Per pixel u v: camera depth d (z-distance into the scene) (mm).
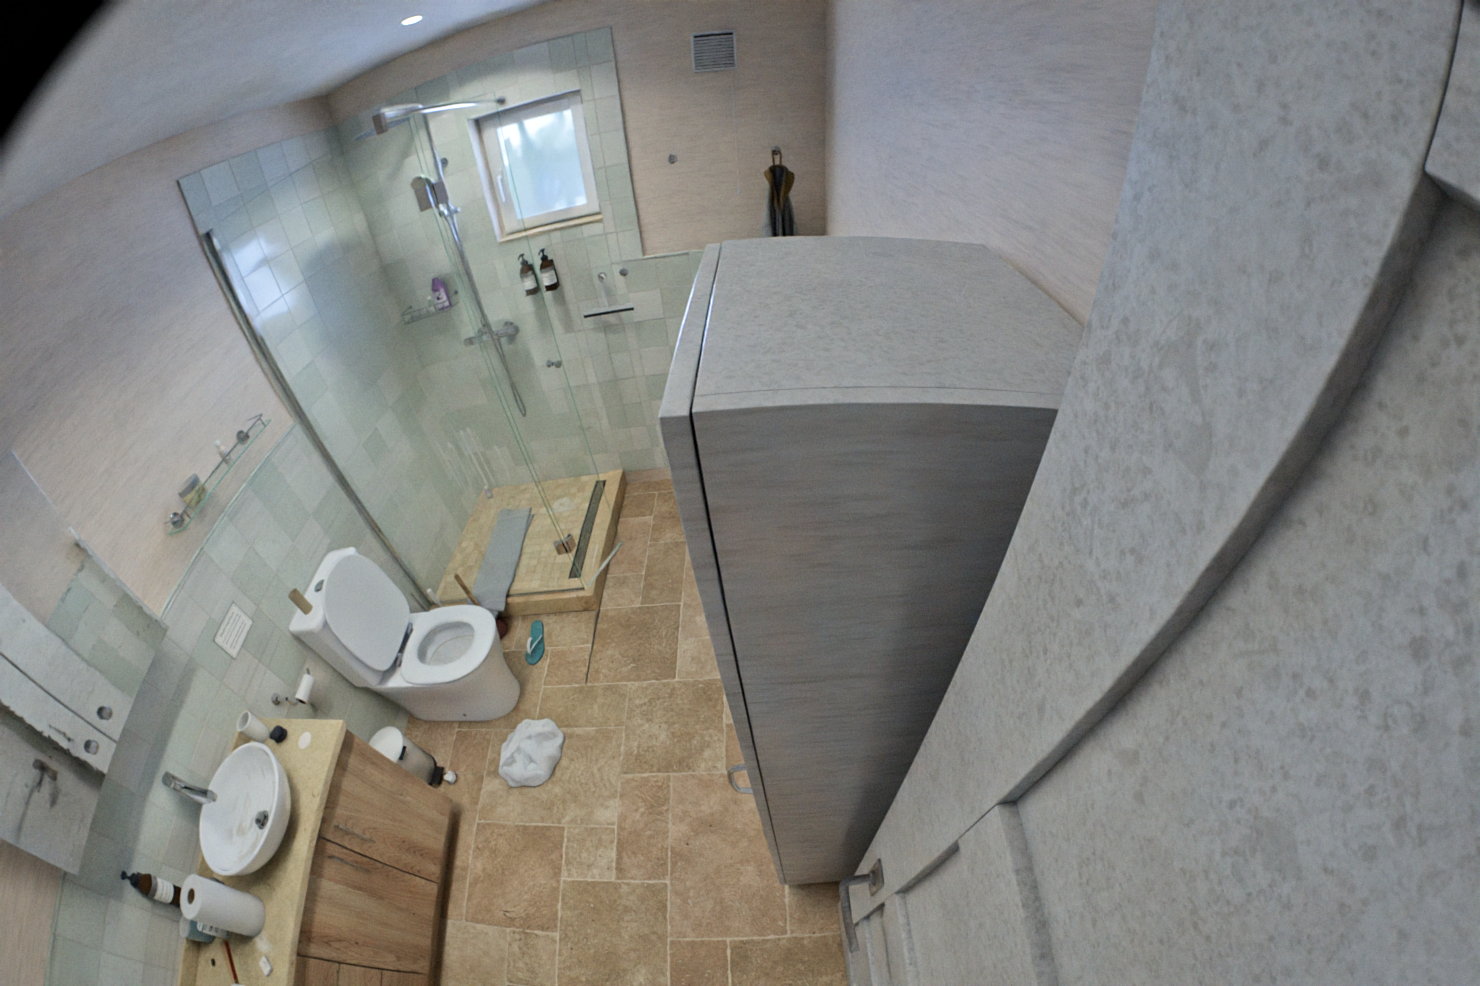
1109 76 223
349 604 1490
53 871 334
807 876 1486
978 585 407
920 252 465
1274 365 89
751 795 1900
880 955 889
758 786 764
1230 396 107
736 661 486
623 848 1776
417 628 1825
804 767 705
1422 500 62
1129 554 168
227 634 1072
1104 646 190
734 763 1974
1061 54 259
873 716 588
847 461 304
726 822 1840
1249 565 124
